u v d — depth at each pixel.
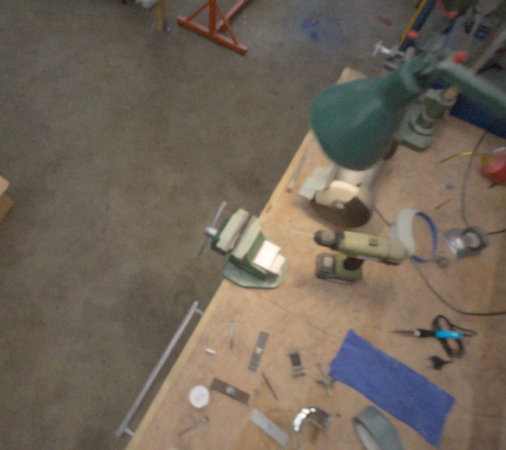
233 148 2.270
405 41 1.923
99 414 1.541
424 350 0.936
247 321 0.912
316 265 0.990
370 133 0.533
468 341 0.962
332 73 2.708
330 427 0.827
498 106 0.426
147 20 2.710
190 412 0.805
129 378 1.616
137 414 1.558
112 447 1.495
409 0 3.282
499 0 0.814
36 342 1.635
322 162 1.172
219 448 0.781
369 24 3.045
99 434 1.509
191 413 0.804
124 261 1.855
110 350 1.658
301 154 1.176
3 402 1.519
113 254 1.864
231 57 2.645
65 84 2.331
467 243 1.044
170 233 1.957
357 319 0.950
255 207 2.098
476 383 0.915
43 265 1.793
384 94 0.498
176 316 1.765
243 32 2.790
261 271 0.896
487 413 0.839
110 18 2.667
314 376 0.873
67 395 1.557
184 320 0.985
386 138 0.545
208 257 1.923
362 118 0.524
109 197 2.008
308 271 0.994
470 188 1.204
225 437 0.792
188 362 0.851
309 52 2.783
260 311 0.928
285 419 0.823
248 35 2.781
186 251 1.923
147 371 1.638
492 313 0.917
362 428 0.816
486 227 1.139
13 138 2.100
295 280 0.978
